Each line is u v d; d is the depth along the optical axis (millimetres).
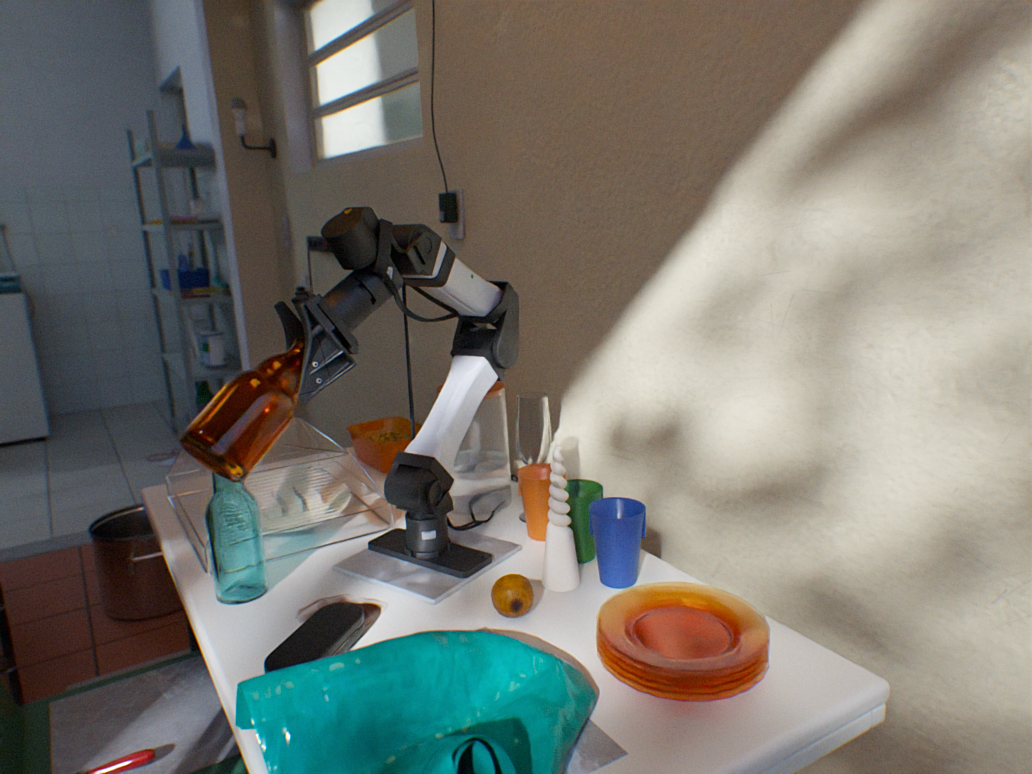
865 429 997
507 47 1565
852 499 1030
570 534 1055
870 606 1033
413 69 2140
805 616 1130
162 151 3616
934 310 897
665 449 1338
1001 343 841
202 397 4376
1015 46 788
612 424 1457
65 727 1315
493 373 1215
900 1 878
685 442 1291
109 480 3896
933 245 887
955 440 900
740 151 1100
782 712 798
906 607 988
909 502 961
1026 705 881
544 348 1620
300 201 2918
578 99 1395
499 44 1589
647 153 1263
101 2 5008
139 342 5463
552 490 1043
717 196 1149
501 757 645
